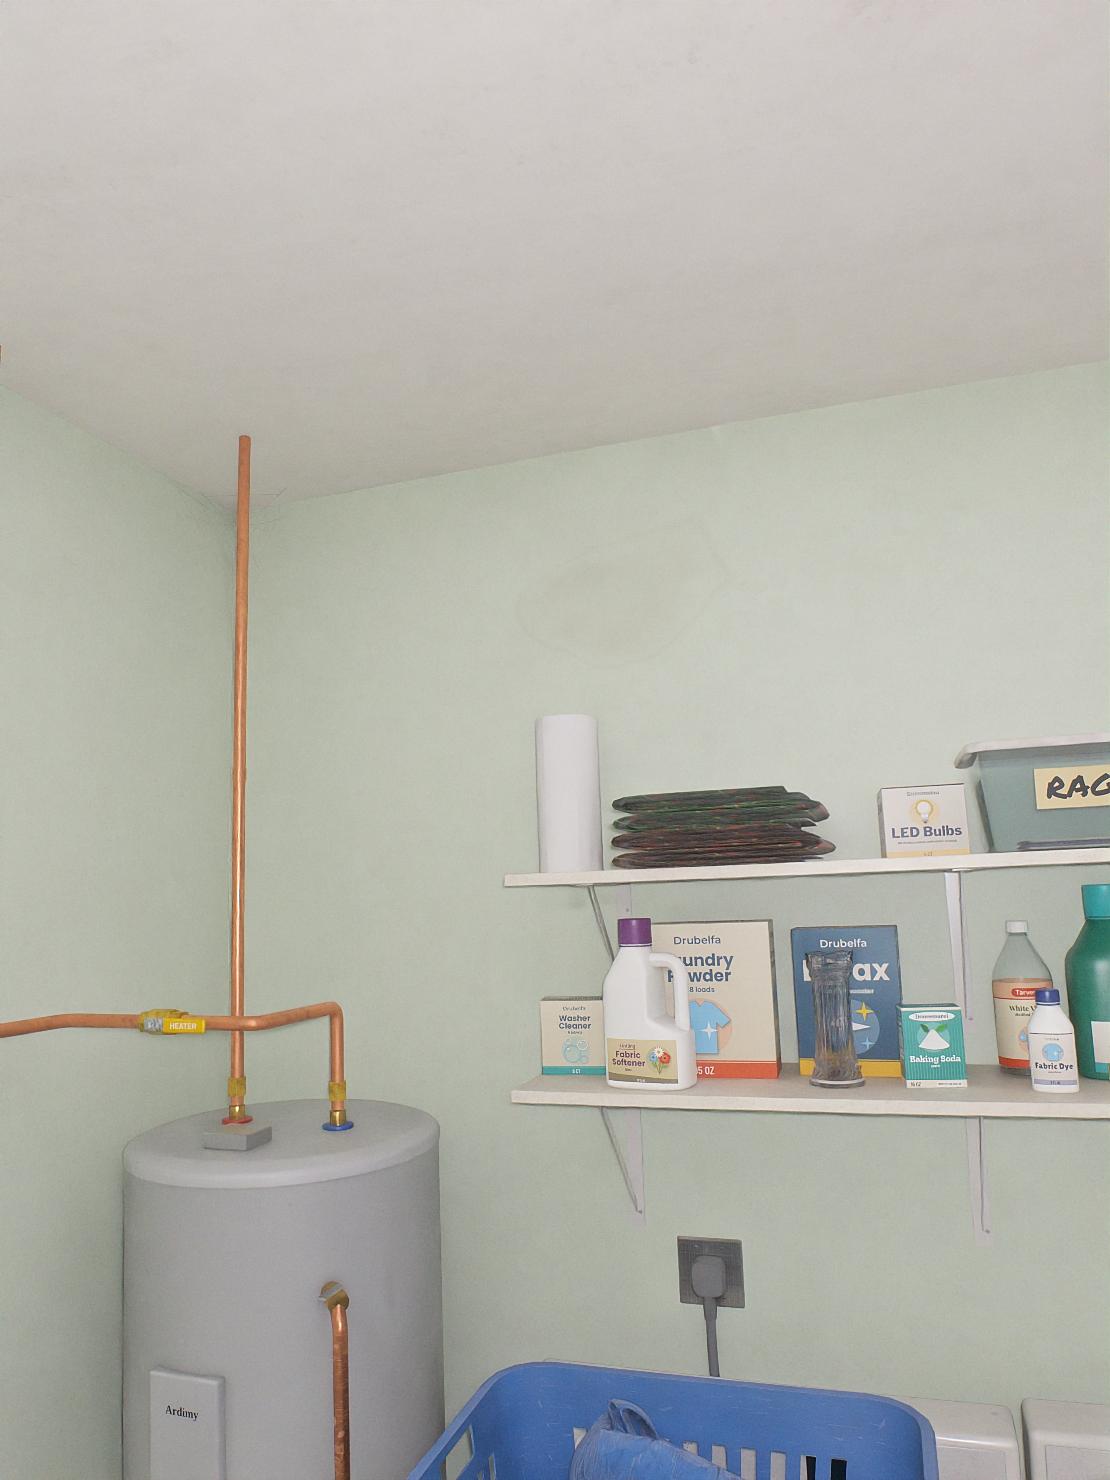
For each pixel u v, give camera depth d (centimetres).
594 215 131.3
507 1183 187.1
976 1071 158.0
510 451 202.0
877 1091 146.5
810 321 158.2
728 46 104.6
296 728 215.2
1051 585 170.4
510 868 195.3
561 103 111.9
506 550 204.7
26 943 163.5
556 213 130.7
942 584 176.2
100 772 182.6
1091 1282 154.7
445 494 211.0
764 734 182.9
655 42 103.9
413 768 204.9
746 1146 174.3
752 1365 169.1
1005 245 139.8
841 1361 164.7
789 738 181.3
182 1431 138.5
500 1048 191.1
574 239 136.2
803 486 186.6
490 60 105.5
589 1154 182.9
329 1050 202.6
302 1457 139.0
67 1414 161.7
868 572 180.7
